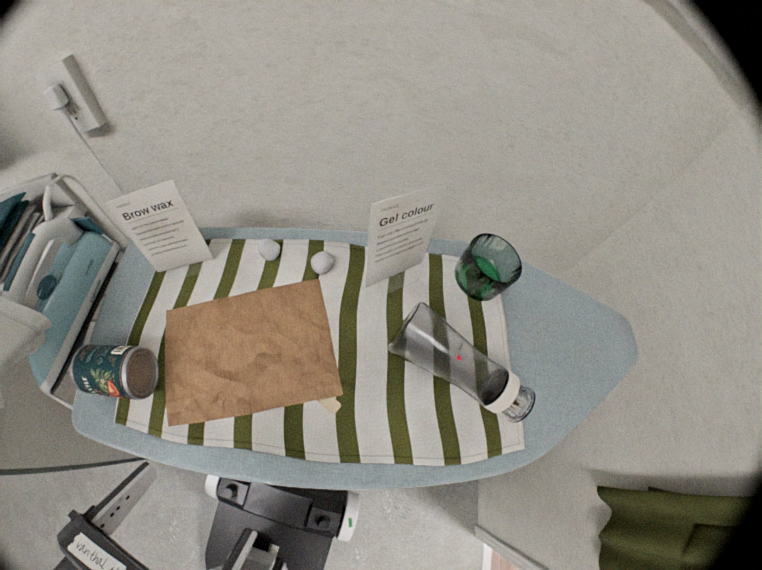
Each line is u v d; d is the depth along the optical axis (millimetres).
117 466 822
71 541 60
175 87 241
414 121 309
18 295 191
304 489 800
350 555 789
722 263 199
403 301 351
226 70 235
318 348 307
